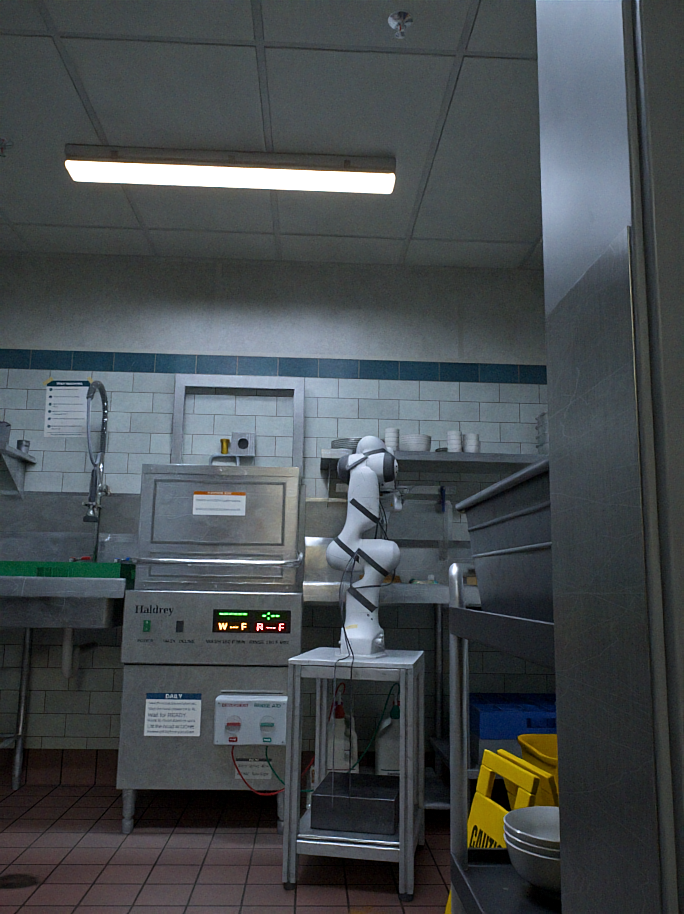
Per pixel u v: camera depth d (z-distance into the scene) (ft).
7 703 10.892
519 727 9.216
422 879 7.508
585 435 1.498
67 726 10.877
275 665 8.965
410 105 8.169
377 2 6.731
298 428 11.522
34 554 11.162
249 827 8.998
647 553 1.219
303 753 10.948
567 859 1.540
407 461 10.692
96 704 10.945
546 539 2.491
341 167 9.171
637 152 1.329
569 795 1.537
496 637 2.740
